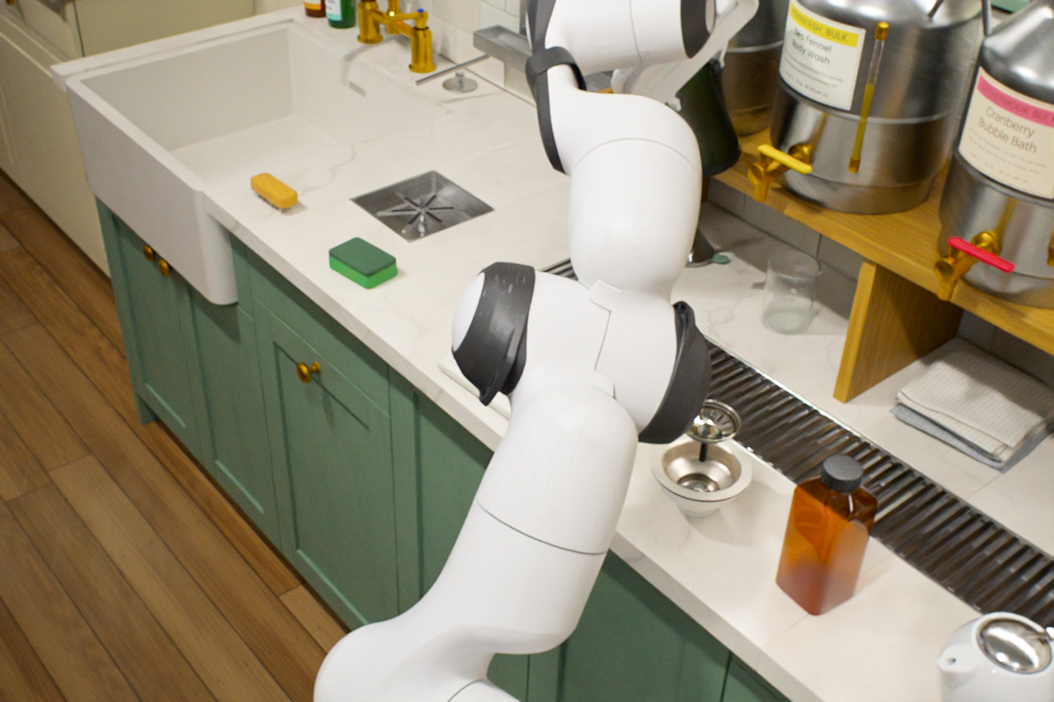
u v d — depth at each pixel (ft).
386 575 6.694
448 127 7.155
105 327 10.506
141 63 7.825
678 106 4.724
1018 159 4.051
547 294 3.181
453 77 7.676
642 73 4.393
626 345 3.186
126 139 7.059
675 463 4.644
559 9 3.894
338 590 7.445
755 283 5.880
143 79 7.877
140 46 8.005
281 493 7.543
